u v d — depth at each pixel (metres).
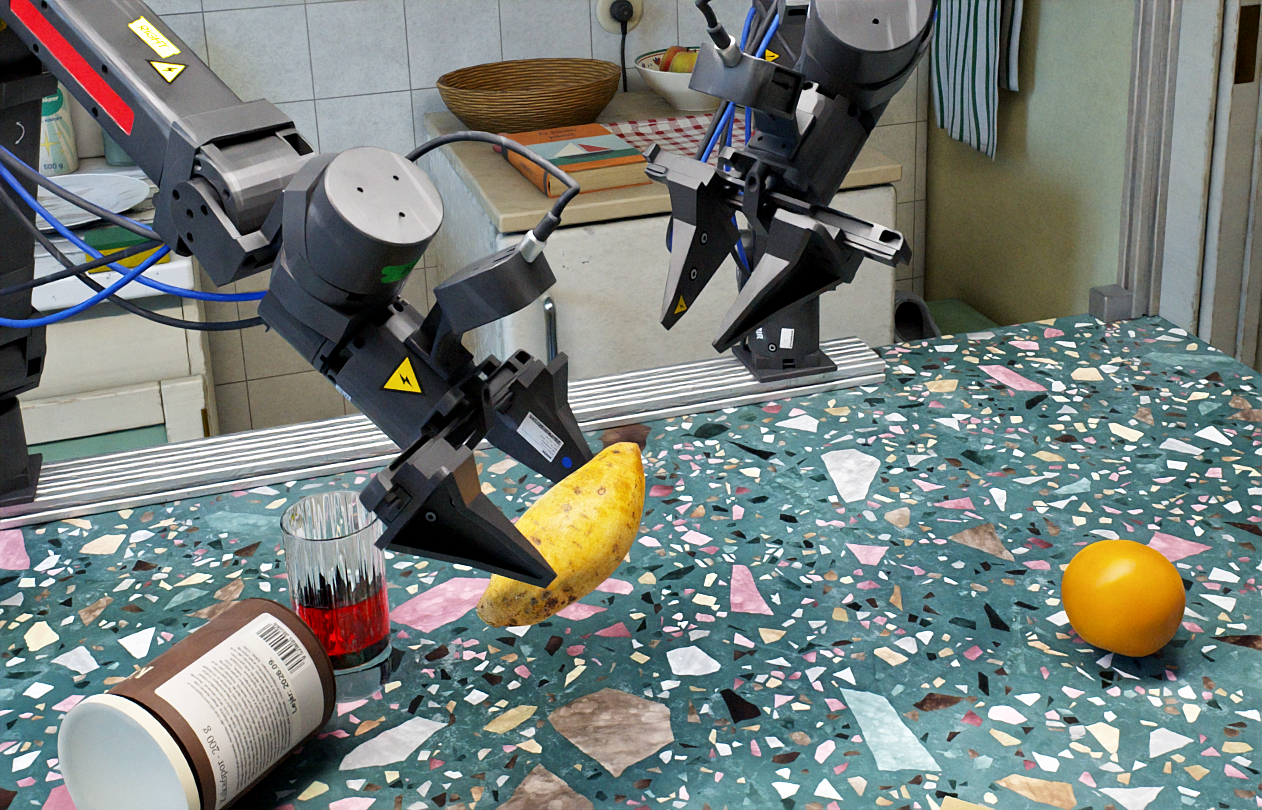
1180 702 0.820
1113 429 1.142
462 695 0.844
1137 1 1.291
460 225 2.039
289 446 1.110
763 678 0.851
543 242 0.703
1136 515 1.016
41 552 1.009
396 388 0.722
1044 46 2.228
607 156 1.872
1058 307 2.275
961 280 2.563
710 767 0.779
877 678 0.848
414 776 0.778
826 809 0.746
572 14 2.338
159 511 1.060
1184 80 1.903
